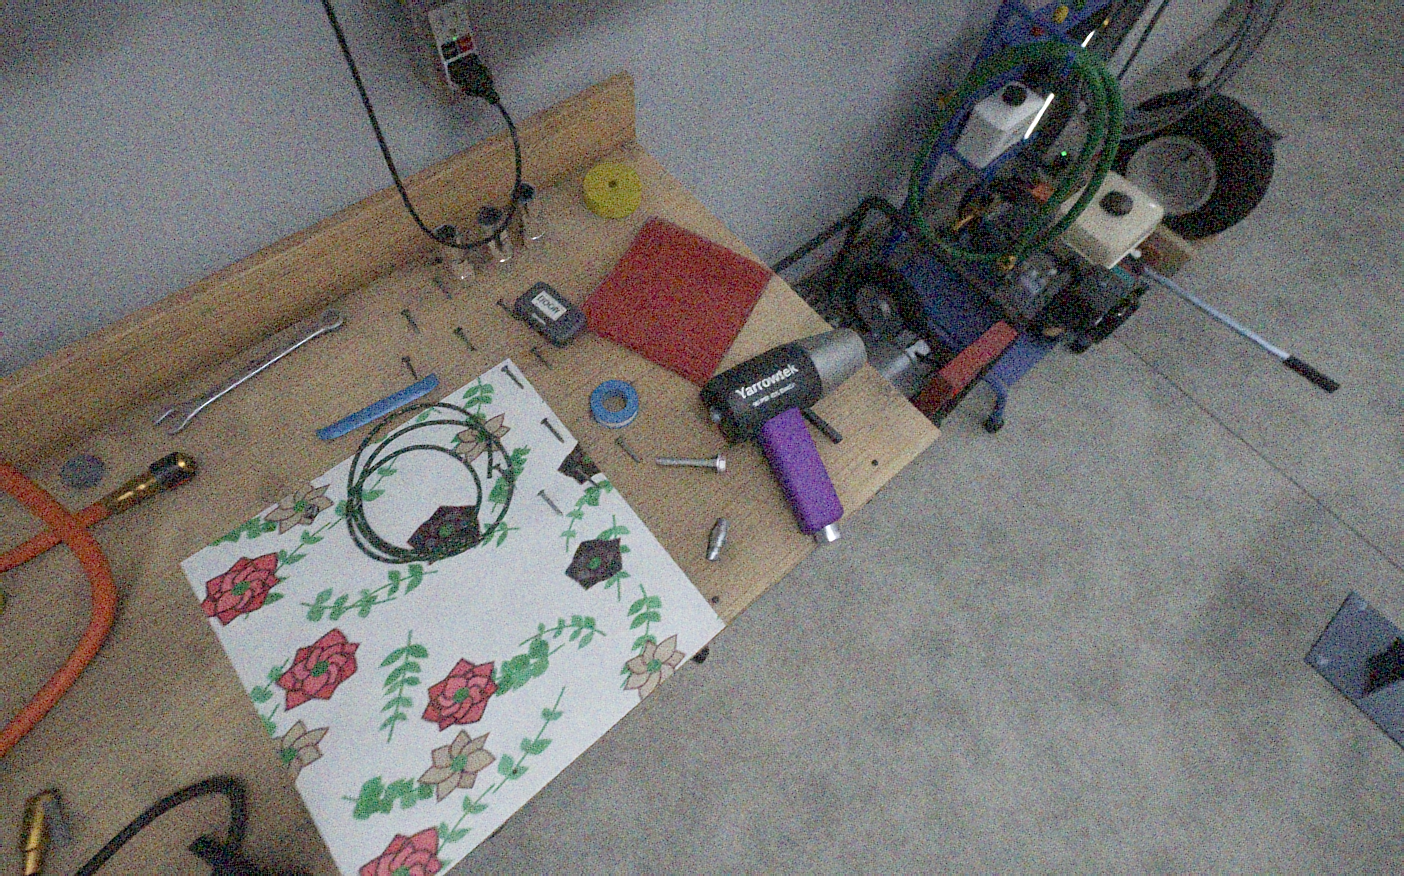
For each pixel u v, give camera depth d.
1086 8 1.172
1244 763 1.391
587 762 1.321
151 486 0.591
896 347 1.486
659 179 0.806
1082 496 1.633
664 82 0.846
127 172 0.521
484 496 0.621
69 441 0.616
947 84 1.424
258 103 0.547
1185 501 1.643
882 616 1.479
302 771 0.517
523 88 0.710
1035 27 1.121
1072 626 1.494
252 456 0.626
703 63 0.868
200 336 0.626
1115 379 1.787
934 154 1.342
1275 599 1.548
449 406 0.653
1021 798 1.338
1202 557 1.582
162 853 0.490
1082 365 1.800
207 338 0.633
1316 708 1.447
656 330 0.704
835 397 0.690
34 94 0.450
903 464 0.661
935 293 1.683
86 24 0.442
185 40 0.484
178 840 0.494
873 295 1.679
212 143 0.547
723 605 0.591
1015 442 1.687
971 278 1.319
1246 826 1.340
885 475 0.655
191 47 0.489
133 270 0.579
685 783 1.315
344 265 0.676
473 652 0.561
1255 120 1.630
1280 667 1.481
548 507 0.620
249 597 0.570
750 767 1.334
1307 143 2.242
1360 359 1.863
